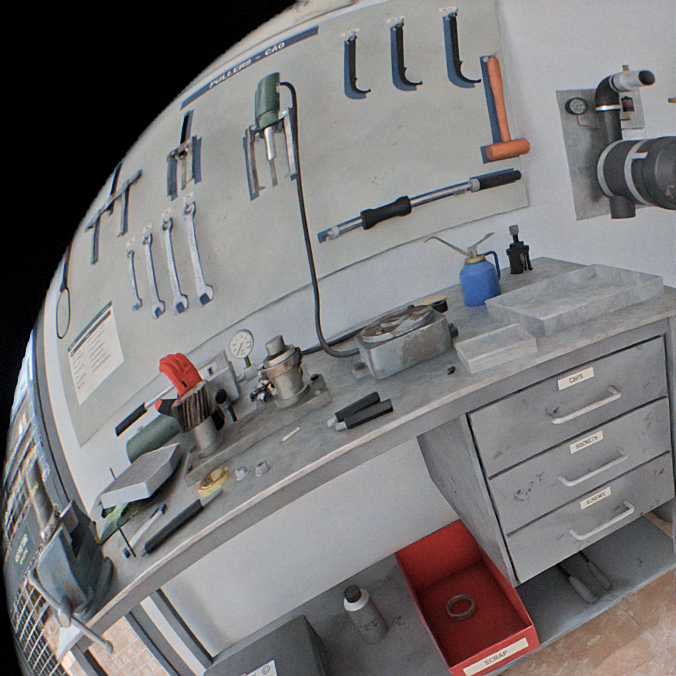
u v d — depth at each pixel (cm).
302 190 85.1
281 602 140.2
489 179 108.6
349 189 94.6
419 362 86.4
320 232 96.7
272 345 73.3
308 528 136.0
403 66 77.0
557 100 109.3
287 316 104.7
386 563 149.6
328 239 98.8
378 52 71.8
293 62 57.9
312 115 75.1
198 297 82.1
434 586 139.9
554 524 105.3
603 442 102.1
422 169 102.1
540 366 86.1
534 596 133.7
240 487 66.0
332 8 47.9
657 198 112.0
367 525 147.5
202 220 73.3
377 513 147.7
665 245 156.3
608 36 100.4
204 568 118.7
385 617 133.7
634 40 104.7
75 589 41.4
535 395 88.4
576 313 87.4
